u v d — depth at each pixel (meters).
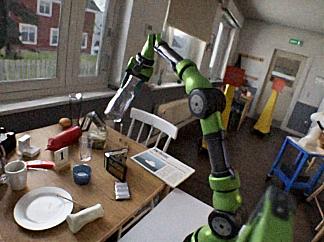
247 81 5.081
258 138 3.832
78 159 0.871
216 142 0.444
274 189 0.200
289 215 0.164
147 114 1.345
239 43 5.052
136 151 1.056
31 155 0.792
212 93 0.442
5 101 1.048
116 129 1.945
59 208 0.587
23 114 1.068
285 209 0.169
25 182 0.616
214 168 0.452
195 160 2.525
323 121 1.817
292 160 3.127
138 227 0.620
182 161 2.439
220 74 4.927
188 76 0.485
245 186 2.164
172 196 0.804
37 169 0.725
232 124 4.278
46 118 1.219
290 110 4.702
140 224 0.634
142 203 0.711
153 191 0.786
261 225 0.151
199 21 2.541
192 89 0.465
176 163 1.006
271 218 0.158
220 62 4.816
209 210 0.761
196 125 3.781
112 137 1.144
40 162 0.757
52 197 0.620
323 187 1.891
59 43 1.252
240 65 5.155
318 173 1.949
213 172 0.454
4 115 0.970
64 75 1.382
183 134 3.244
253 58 4.895
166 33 2.340
